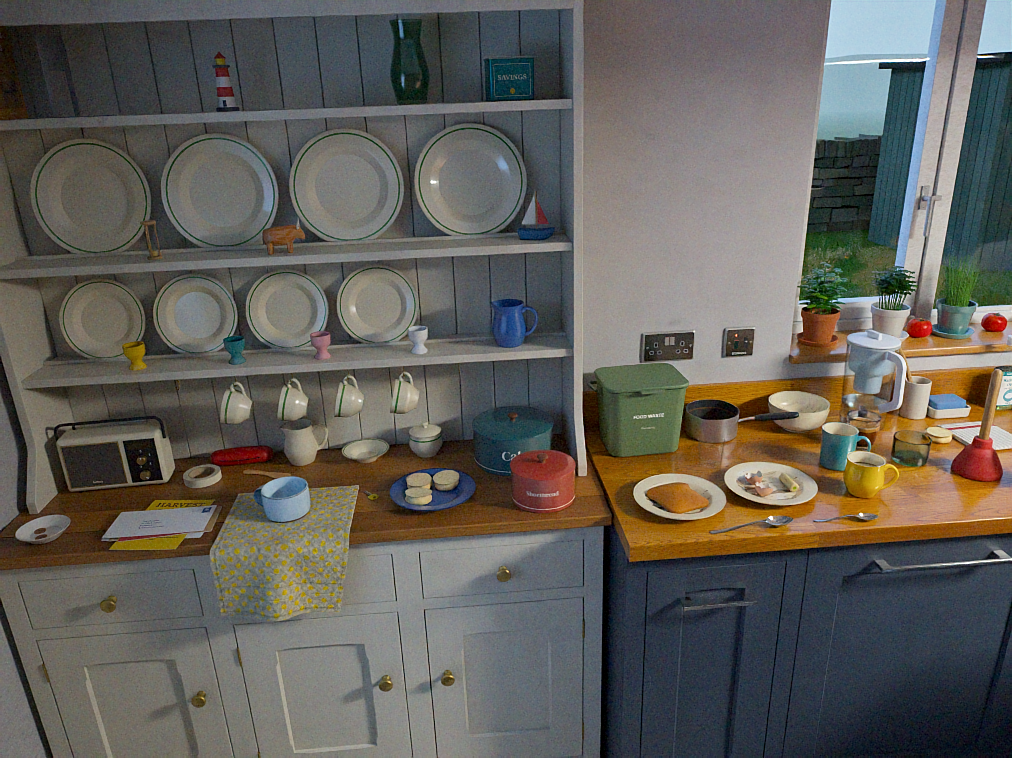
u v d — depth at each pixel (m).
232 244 1.783
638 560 1.561
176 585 1.687
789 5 1.779
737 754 1.815
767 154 1.899
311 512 1.730
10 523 1.739
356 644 1.795
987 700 1.830
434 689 1.851
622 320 2.025
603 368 1.980
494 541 1.713
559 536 1.722
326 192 1.791
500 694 1.884
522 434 1.849
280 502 1.665
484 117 1.779
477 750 1.932
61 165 1.726
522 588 1.765
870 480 1.661
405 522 1.683
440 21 1.699
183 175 1.751
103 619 1.704
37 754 1.800
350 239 1.800
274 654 1.775
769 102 1.854
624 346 2.053
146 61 1.680
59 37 1.614
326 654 1.798
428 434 1.955
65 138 1.723
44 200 1.736
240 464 1.972
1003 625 1.748
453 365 1.994
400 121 1.768
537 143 1.810
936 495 1.694
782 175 1.921
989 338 2.166
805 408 2.083
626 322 2.028
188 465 1.988
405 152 1.793
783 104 1.859
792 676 1.743
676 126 1.857
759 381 2.114
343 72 1.720
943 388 2.158
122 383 1.940
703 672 1.727
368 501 1.777
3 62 1.573
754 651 1.705
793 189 1.936
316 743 1.893
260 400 1.986
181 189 1.757
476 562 1.729
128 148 1.741
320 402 2.002
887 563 1.647
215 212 1.782
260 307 1.873
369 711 1.870
